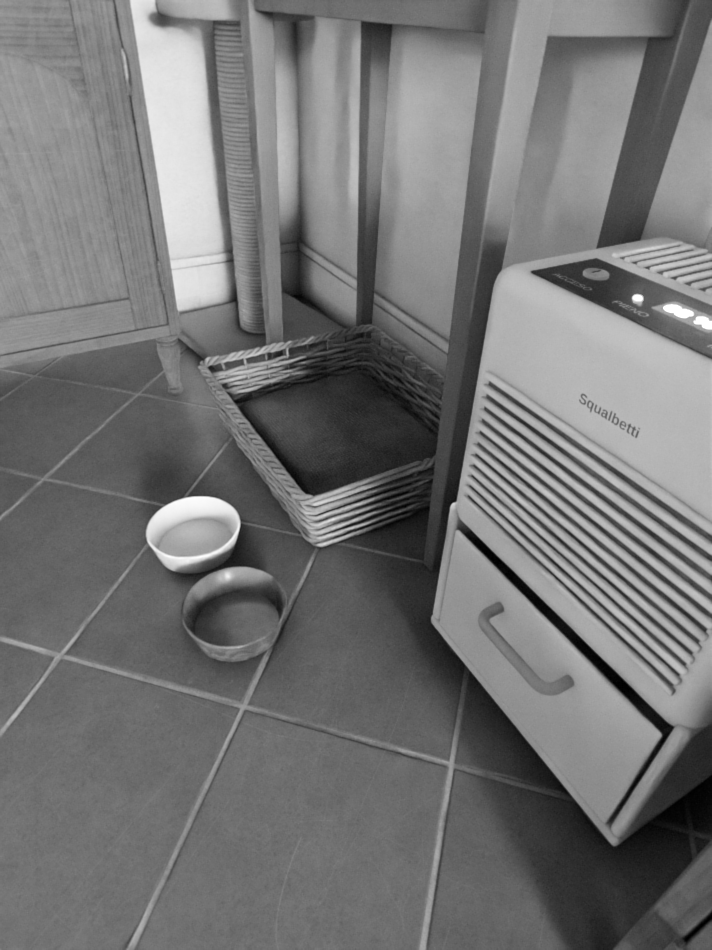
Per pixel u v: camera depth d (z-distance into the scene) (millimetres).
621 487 455
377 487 988
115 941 553
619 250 550
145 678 766
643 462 437
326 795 659
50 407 1242
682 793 628
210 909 575
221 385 1080
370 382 1225
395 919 573
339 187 1416
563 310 465
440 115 1056
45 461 1102
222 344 1416
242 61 1134
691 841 636
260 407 1138
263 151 1024
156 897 582
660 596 455
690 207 728
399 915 575
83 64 903
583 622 542
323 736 711
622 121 772
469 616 712
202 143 1418
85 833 623
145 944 552
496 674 696
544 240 935
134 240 1070
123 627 823
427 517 1015
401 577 909
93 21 882
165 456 1125
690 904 370
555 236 914
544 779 679
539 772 685
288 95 1453
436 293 1208
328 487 968
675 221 749
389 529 990
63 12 861
